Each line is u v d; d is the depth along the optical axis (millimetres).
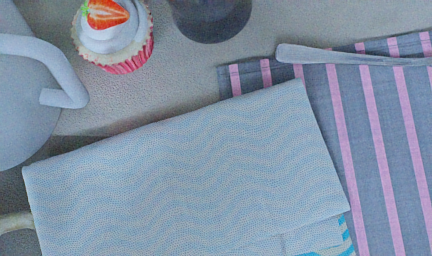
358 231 643
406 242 635
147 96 710
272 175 660
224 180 664
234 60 709
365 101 676
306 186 656
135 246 659
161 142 680
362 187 654
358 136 668
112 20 664
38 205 663
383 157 659
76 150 688
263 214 650
